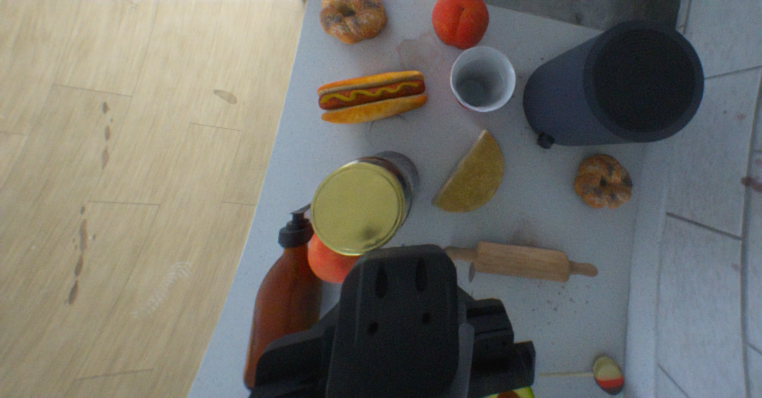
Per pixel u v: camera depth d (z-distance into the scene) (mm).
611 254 420
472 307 172
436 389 99
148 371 1110
